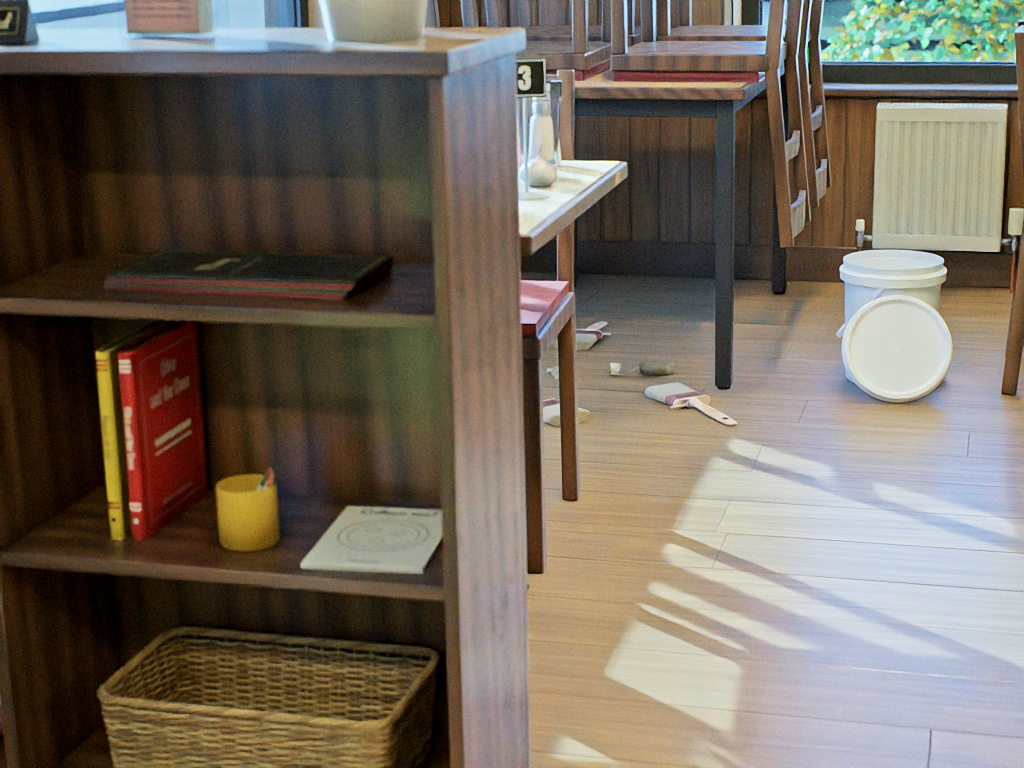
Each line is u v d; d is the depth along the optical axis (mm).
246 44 2030
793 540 3402
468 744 2135
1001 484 3695
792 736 2615
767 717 2677
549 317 3299
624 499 3653
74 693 2421
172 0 2149
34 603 2308
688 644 2943
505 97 2158
